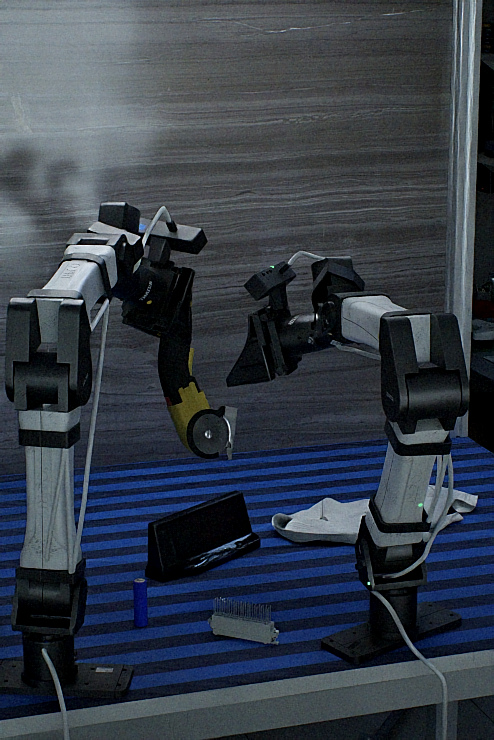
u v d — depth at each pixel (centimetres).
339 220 258.4
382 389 170.5
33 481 168.3
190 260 252.0
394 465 174.5
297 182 254.3
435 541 219.1
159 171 246.5
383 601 180.7
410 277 265.2
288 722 177.0
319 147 254.0
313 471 252.6
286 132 251.5
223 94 246.6
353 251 260.6
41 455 167.4
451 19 255.5
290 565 209.9
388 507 177.6
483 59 438.4
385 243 262.1
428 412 167.1
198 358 256.8
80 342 165.5
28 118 237.9
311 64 249.9
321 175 255.3
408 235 263.1
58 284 171.8
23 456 251.6
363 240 260.7
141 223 204.1
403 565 183.4
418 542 181.8
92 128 241.4
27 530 169.5
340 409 267.5
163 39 241.3
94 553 215.0
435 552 214.6
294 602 196.8
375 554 180.8
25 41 234.8
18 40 234.4
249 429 263.1
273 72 248.3
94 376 251.9
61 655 170.2
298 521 220.5
